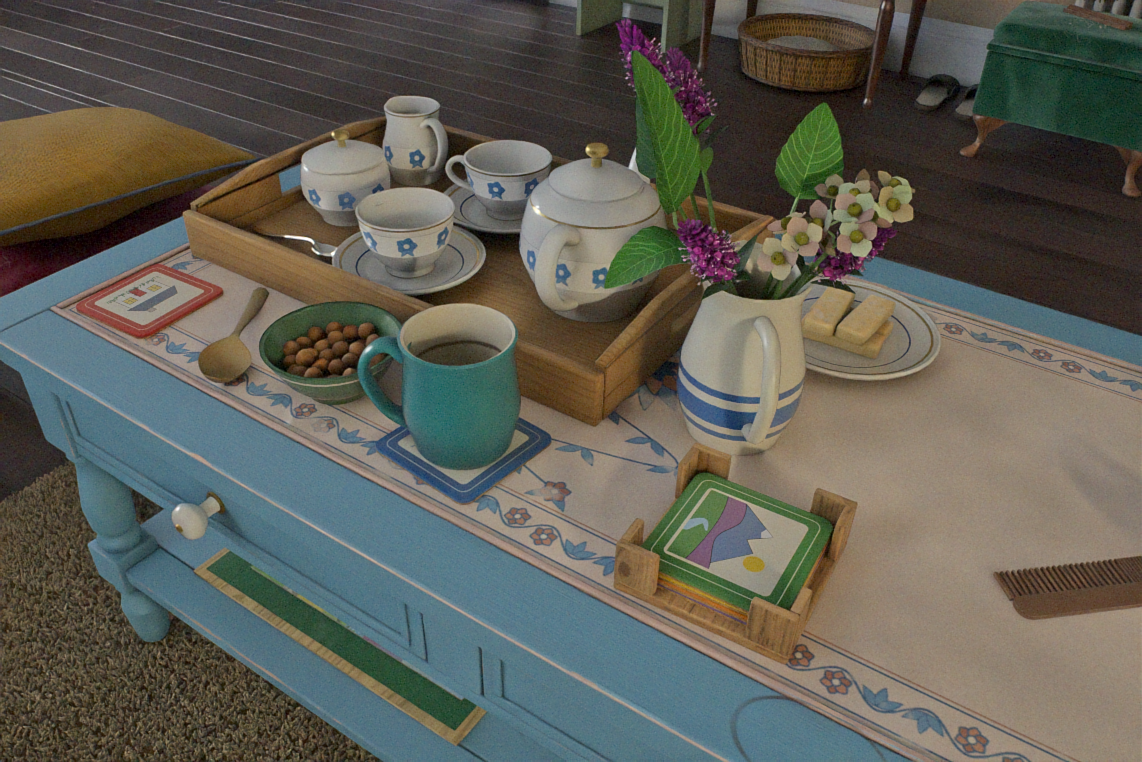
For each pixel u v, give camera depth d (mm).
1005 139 2464
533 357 729
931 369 801
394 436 710
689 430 719
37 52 2941
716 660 553
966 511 660
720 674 542
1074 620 581
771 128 2484
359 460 693
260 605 961
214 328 833
